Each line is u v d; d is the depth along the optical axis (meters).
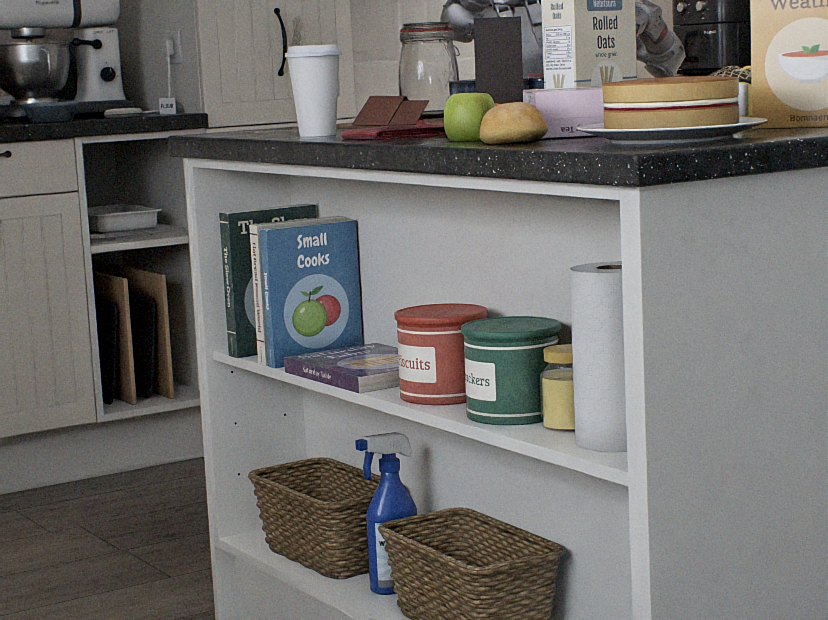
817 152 1.989
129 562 3.469
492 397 2.253
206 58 4.177
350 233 2.804
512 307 2.453
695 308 1.937
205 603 3.181
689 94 1.993
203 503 3.905
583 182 1.926
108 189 4.690
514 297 2.445
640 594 1.964
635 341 1.910
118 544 3.604
